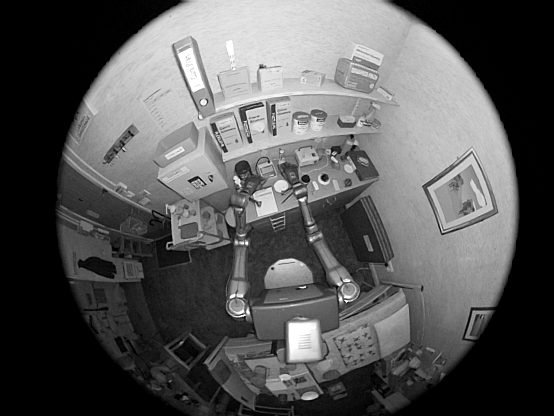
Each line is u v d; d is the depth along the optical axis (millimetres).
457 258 345
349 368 613
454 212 390
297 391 339
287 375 388
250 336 1091
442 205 491
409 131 587
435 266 562
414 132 549
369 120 721
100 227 488
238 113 611
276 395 308
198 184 676
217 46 203
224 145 603
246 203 634
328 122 767
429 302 540
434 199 556
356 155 1098
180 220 981
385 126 782
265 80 353
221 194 1340
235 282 560
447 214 454
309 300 442
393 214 1043
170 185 565
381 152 959
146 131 371
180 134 511
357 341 695
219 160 765
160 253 1536
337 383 775
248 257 1635
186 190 674
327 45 294
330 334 832
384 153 929
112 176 360
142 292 1202
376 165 1085
